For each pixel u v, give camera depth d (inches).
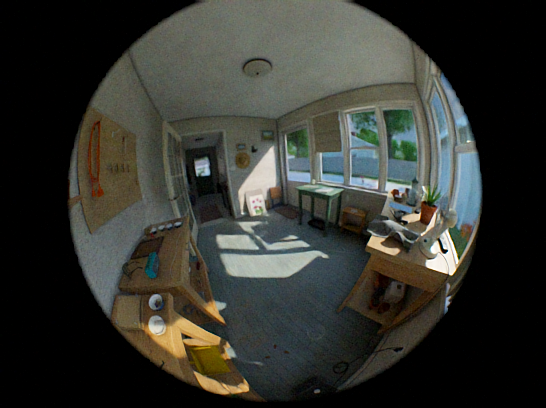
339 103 56.53
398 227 15.54
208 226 96.01
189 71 22.61
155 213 39.30
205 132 79.20
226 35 11.07
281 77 42.81
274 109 87.24
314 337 17.20
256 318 26.66
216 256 59.93
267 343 16.80
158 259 15.68
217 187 219.93
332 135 68.49
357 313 20.71
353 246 56.67
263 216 110.93
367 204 60.46
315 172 90.90
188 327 8.45
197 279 34.30
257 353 12.75
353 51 14.91
